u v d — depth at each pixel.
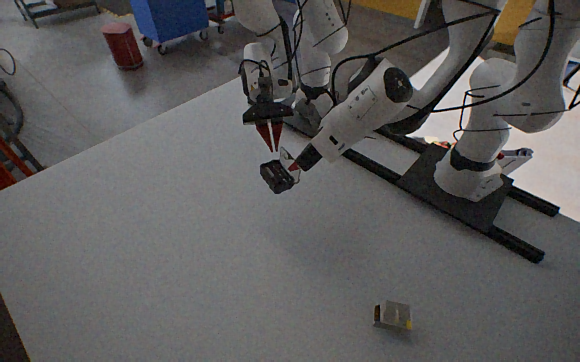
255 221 0.920
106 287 0.773
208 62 3.463
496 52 3.488
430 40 3.959
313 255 0.842
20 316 0.722
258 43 0.888
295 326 0.712
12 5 4.779
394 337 0.697
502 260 0.836
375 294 0.767
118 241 0.867
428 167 1.041
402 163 1.106
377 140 1.198
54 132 2.540
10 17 4.409
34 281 0.782
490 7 0.495
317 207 0.960
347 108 0.561
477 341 0.693
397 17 4.348
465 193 0.935
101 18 4.414
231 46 3.774
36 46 3.723
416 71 3.355
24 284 0.777
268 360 0.662
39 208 0.948
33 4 4.303
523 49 0.651
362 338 0.695
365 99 0.524
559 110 0.650
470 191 0.924
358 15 4.599
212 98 1.402
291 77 0.956
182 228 0.900
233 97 1.410
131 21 4.341
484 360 0.666
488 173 0.900
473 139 0.830
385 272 0.808
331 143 0.587
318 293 0.767
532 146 2.468
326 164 1.099
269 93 0.831
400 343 0.688
